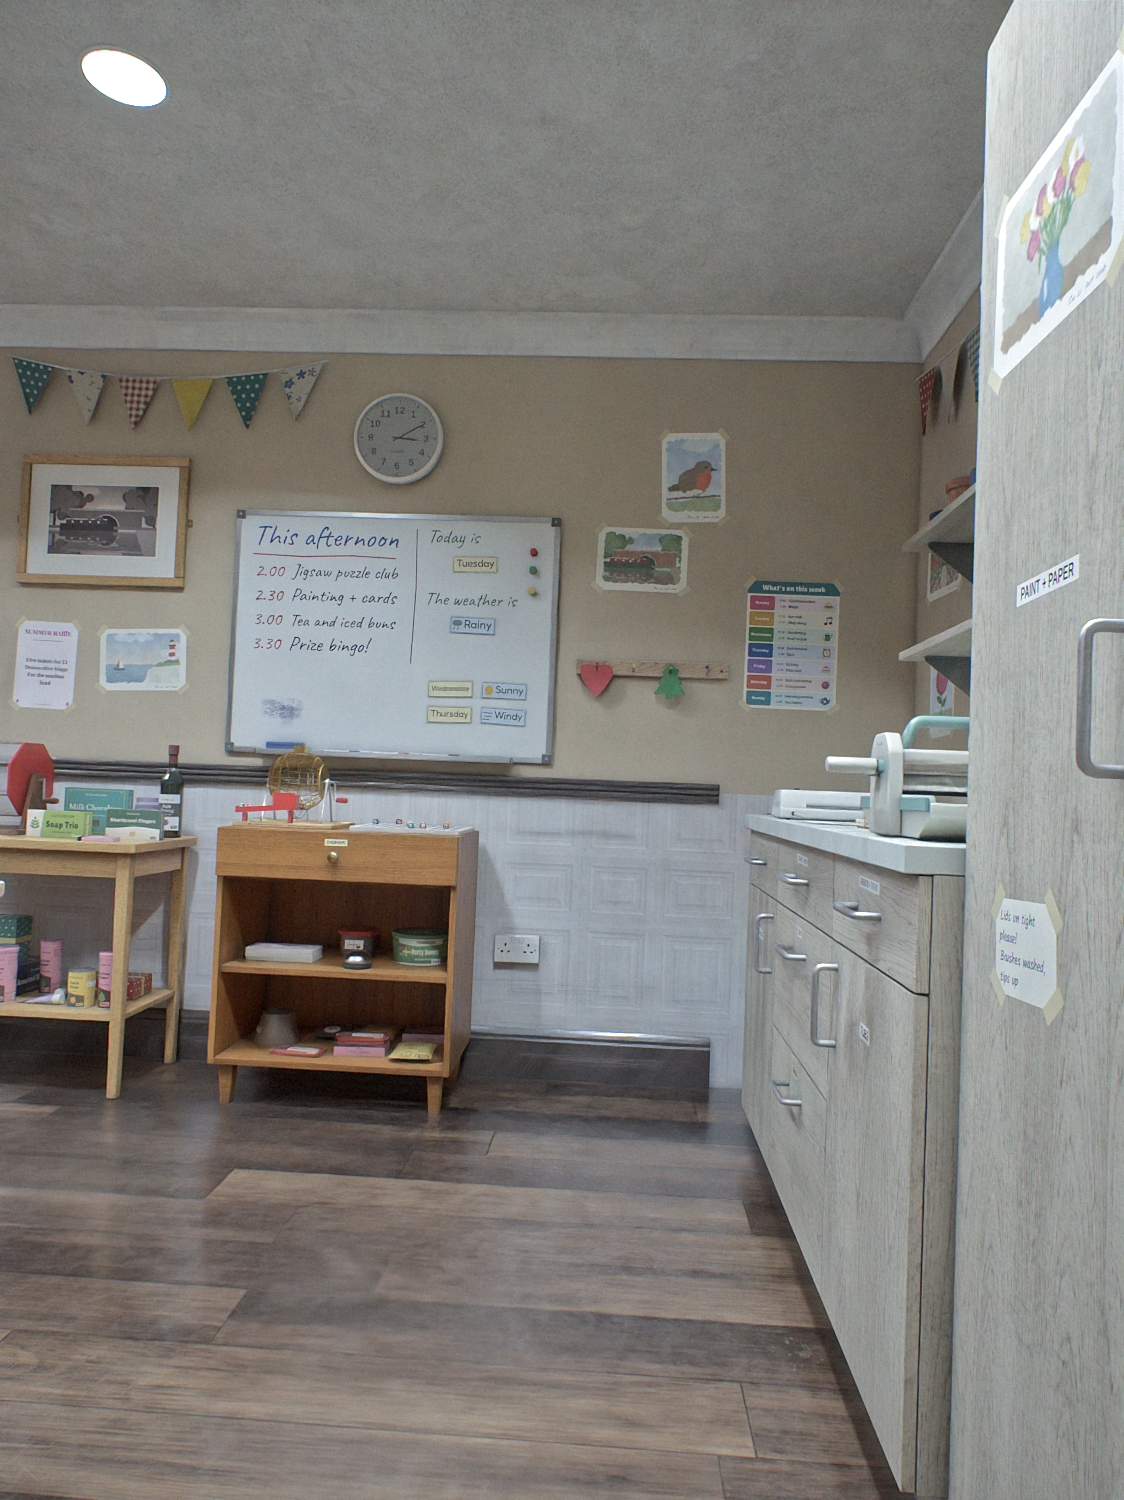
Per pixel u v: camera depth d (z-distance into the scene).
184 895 3.181
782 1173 2.032
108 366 3.329
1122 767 0.835
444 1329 1.687
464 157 2.390
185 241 2.820
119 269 2.993
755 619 3.184
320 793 2.977
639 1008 3.161
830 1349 1.674
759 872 2.503
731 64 2.050
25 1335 1.618
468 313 3.168
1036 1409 0.957
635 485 3.221
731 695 3.180
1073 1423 0.883
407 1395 1.501
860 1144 1.435
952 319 2.896
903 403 3.184
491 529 3.228
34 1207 2.089
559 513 3.231
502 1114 2.800
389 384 3.276
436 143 2.342
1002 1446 1.032
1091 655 0.839
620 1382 1.556
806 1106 1.822
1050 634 0.993
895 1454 1.216
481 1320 1.720
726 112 2.195
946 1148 1.202
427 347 3.263
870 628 3.165
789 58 2.027
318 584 3.252
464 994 2.984
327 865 2.758
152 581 3.272
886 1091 1.315
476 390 3.260
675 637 3.197
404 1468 1.342
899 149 2.295
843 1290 1.500
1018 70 1.136
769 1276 1.919
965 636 2.221
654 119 2.227
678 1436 1.432
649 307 3.094
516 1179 2.342
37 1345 1.592
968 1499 1.118
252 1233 2.011
